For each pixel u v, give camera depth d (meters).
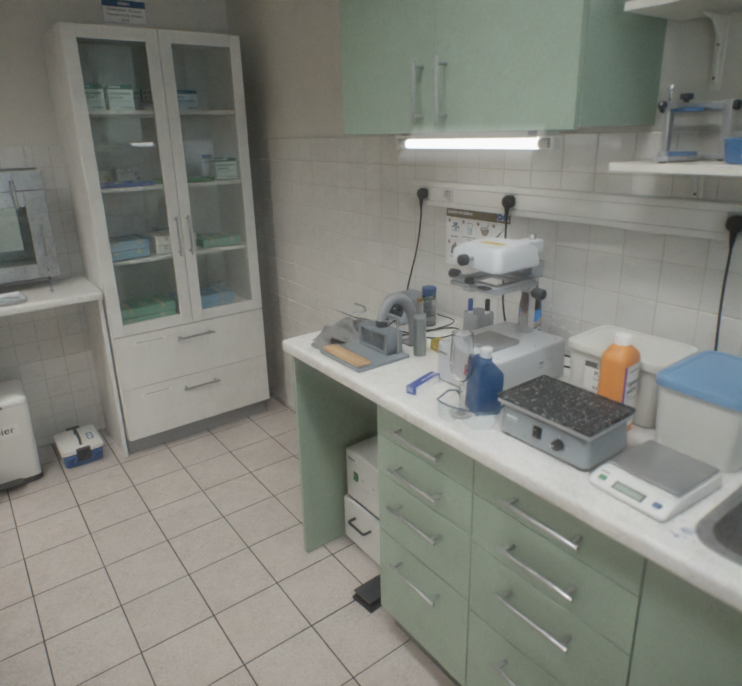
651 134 1.455
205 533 2.415
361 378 1.675
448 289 2.176
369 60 1.770
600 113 1.307
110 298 2.736
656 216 1.436
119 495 2.689
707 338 1.444
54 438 3.028
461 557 1.476
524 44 1.319
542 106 1.314
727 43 1.287
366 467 2.136
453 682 1.729
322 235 2.827
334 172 2.633
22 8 2.650
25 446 2.762
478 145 1.642
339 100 2.504
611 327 1.548
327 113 2.597
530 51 1.310
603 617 1.142
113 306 2.753
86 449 2.925
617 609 1.110
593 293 1.680
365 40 1.766
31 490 2.747
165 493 2.694
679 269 1.466
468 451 1.325
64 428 3.188
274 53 2.861
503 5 1.344
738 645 0.929
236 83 2.852
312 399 2.121
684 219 1.383
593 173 1.605
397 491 1.657
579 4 1.195
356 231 2.586
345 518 2.315
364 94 1.823
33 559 2.293
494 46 1.387
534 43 1.298
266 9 2.838
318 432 2.175
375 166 2.382
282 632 1.924
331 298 2.879
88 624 1.978
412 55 1.616
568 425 1.186
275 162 3.061
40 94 2.768
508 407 1.323
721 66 1.303
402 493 1.638
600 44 1.250
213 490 2.707
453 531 1.481
